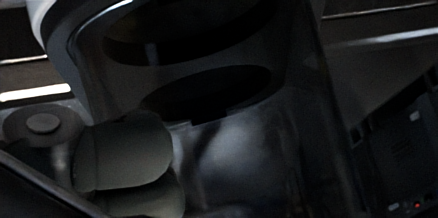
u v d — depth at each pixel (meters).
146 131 0.172
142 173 0.172
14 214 0.112
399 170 4.846
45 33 0.290
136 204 0.186
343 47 0.832
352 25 0.839
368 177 5.155
